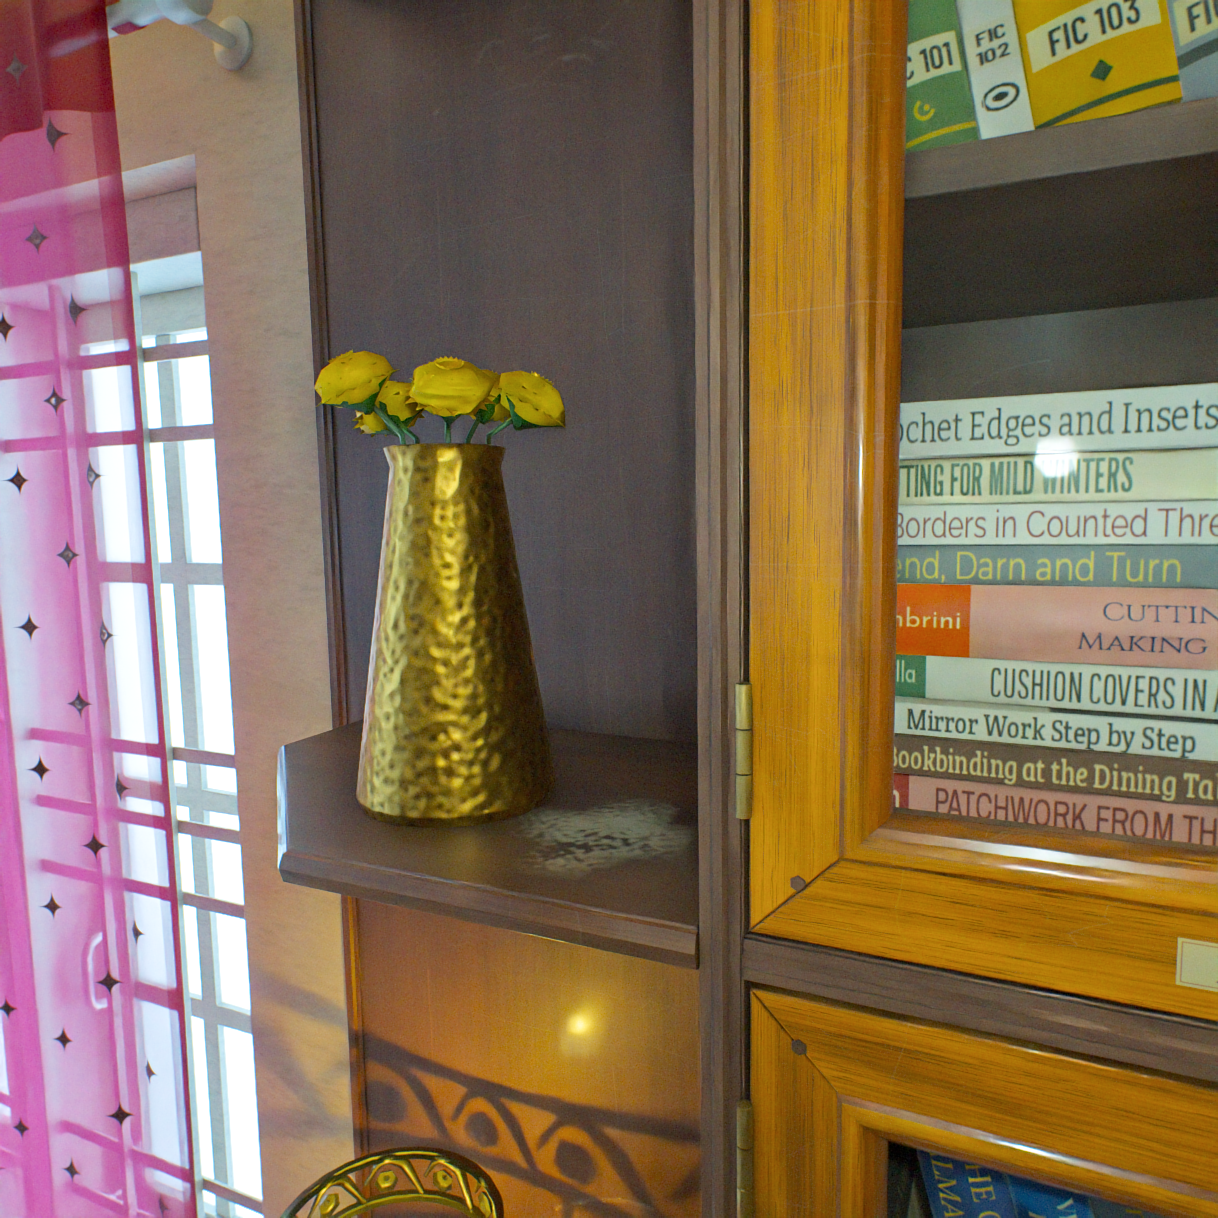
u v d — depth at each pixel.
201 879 1.063
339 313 0.694
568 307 0.610
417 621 0.451
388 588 0.461
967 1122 0.301
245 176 0.732
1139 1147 0.280
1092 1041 0.282
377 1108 0.766
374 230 0.671
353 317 0.688
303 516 0.744
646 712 0.618
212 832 0.938
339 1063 0.794
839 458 0.296
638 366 0.593
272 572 0.766
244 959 1.059
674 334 0.580
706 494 0.316
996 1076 0.296
